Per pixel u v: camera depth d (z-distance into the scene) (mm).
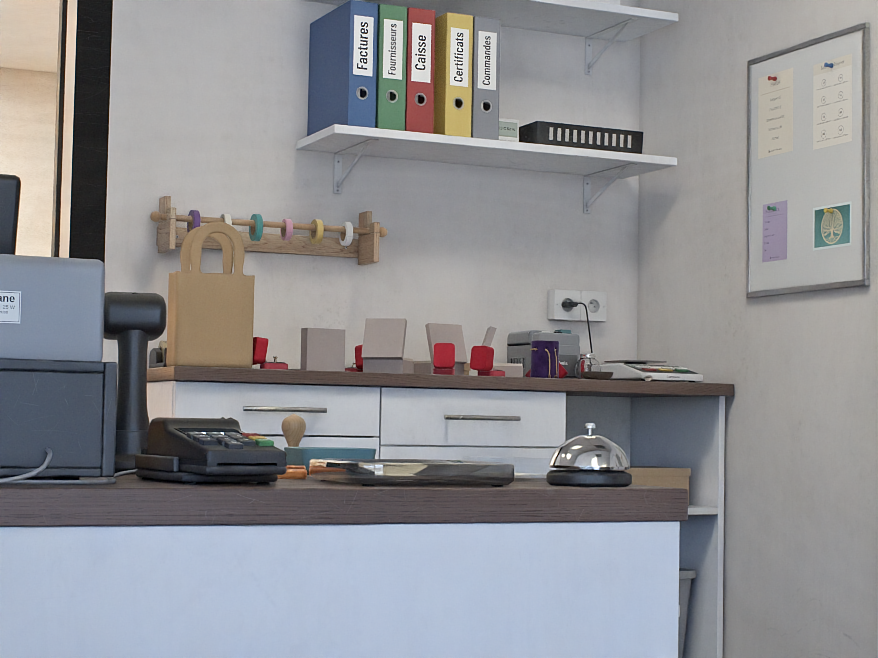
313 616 1454
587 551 1570
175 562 1405
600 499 1574
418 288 4504
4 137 8127
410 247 4500
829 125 3987
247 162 4319
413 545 1497
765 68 4238
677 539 1612
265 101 4347
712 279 4439
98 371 1457
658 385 4221
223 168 4291
